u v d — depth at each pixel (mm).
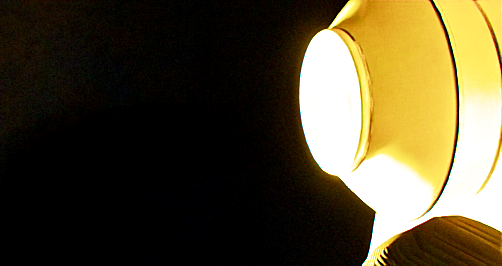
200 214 3482
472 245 131
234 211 3181
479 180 462
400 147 448
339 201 2509
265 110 1962
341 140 484
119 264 4547
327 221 2579
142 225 4158
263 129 2009
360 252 2428
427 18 445
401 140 447
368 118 449
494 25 456
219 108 1918
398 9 454
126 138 1894
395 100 444
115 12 1819
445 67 437
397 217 481
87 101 1820
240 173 3110
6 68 1762
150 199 4025
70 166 1907
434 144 442
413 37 444
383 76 447
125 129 1872
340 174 473
